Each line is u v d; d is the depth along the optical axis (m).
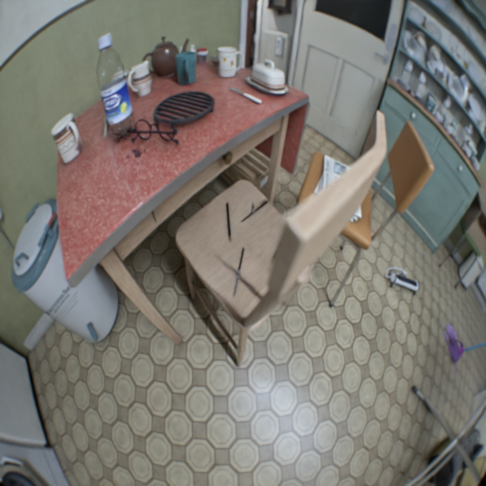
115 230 0.255
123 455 0.502
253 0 2.493
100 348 0.758
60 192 0.294
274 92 0.526
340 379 0.765
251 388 0.760
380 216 1.385
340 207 0.131
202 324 0.905
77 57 0.415
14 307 0.448
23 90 0.251
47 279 0.393
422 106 0.835
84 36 0.390
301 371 0.800
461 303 0.885
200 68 0.721
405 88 0.896
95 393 0.627
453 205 0.863
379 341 0.849
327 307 0.973
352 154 1.816
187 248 0.587
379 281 1.058
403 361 0.759
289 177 1.524
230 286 0.531
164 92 0.552
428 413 0.517
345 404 0.694
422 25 0.541
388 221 0.574
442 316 0.864
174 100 0.475
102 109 0.526
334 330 0.904
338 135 1.842
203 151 0.358
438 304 0.926
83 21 0.345
